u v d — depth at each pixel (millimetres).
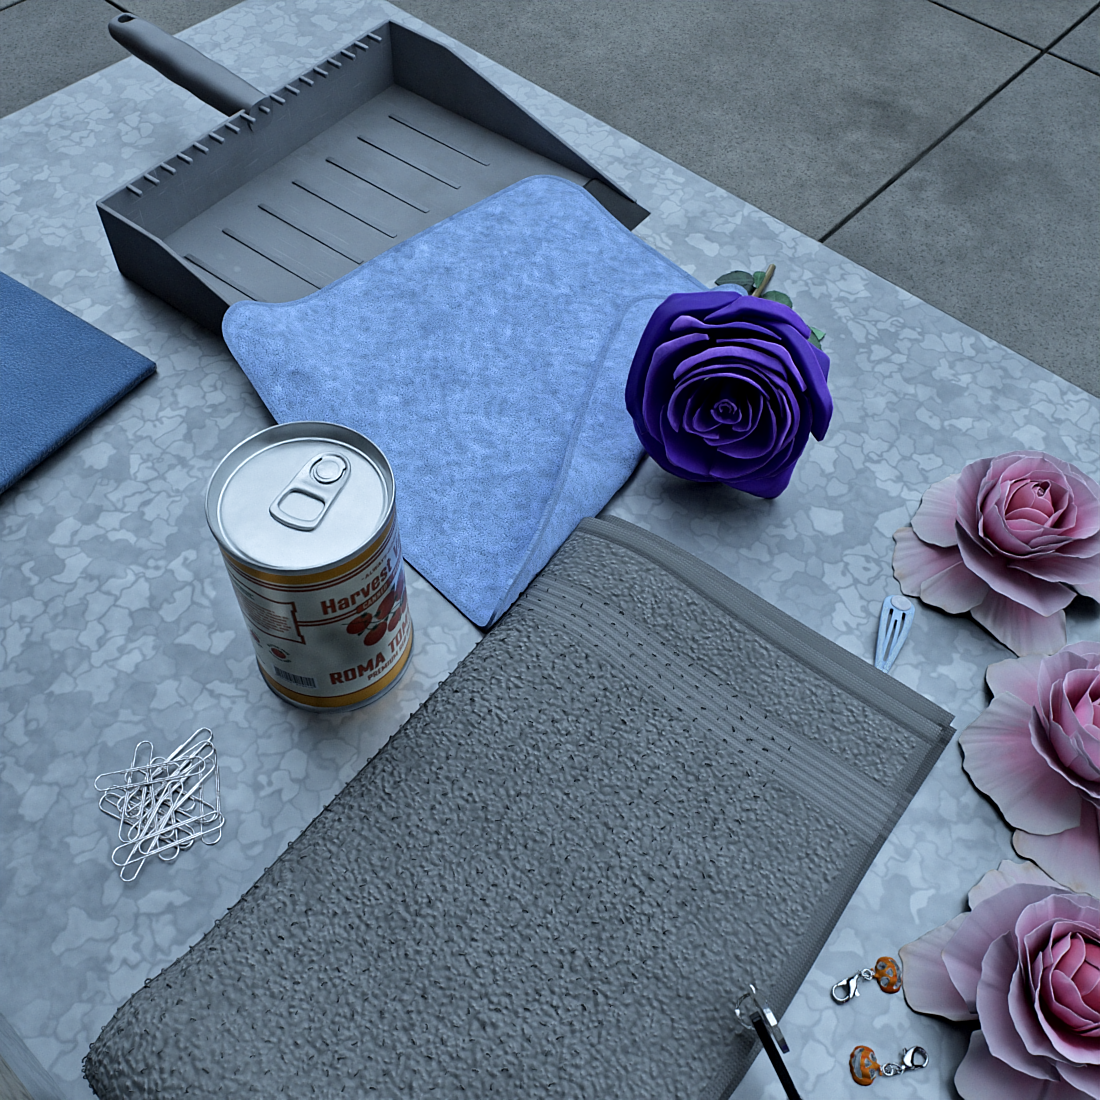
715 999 416
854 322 660
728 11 2448
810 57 2353
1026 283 1962
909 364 641
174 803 474
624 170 737
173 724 500
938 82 2312
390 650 493
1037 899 438
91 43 2314
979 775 491
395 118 756
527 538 561
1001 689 514
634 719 485
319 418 592
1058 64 2361
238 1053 397
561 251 681
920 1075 424
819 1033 432
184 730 498
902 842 477
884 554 564
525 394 617
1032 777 484
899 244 2014
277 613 443
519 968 424
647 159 744
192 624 530
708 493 583
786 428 530
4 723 498
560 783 467
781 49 2367
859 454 601
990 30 2431
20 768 486
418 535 560
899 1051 429
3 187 711
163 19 2373
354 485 447
